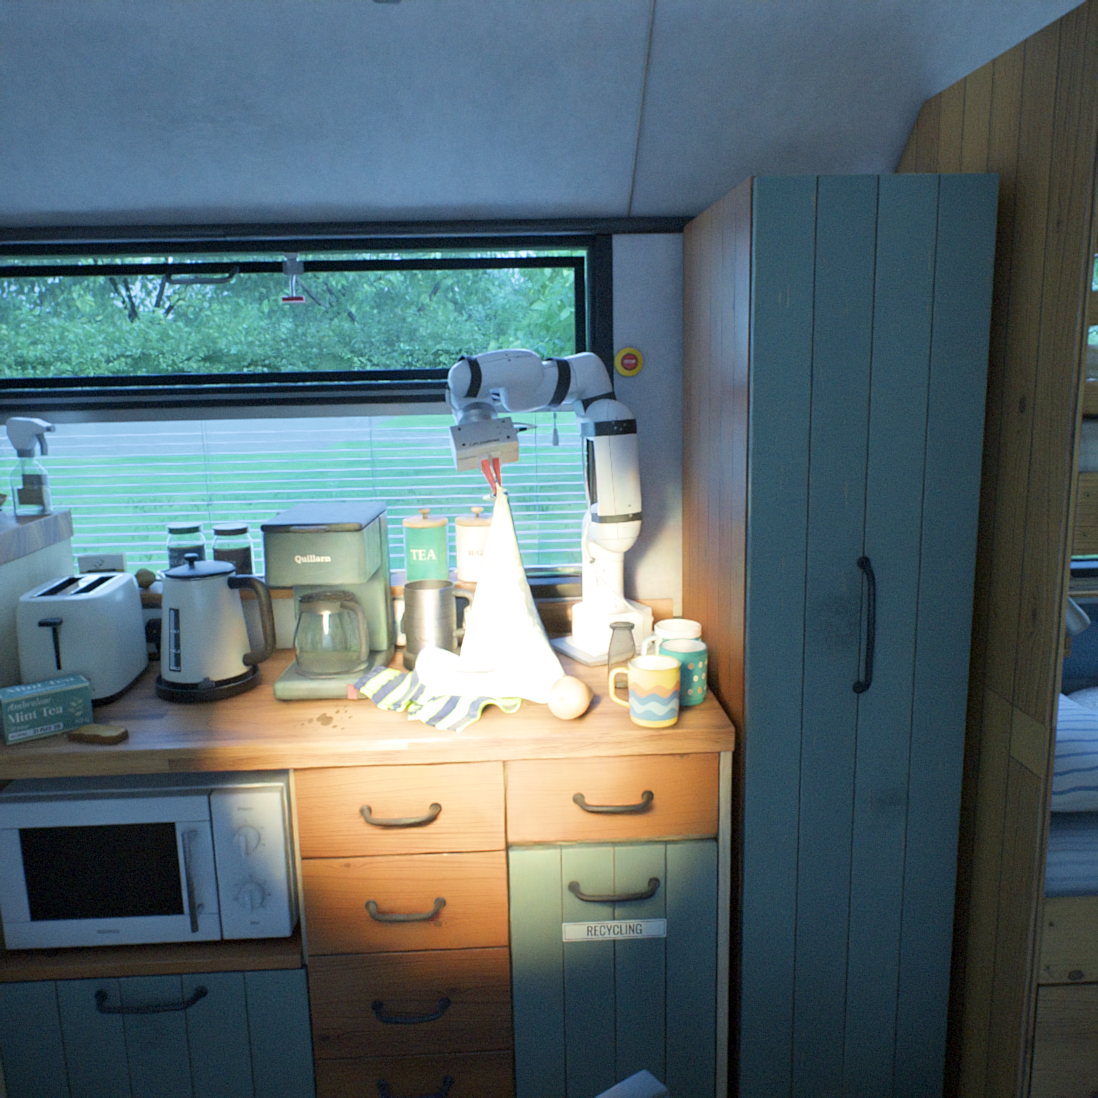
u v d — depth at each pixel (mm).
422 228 1874
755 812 1544
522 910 1557
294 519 1626
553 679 1624
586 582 1866
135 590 1780
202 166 1752
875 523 1465
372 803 1512
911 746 1536
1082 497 1304
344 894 1538
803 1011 1615
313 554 1595
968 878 1613
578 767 1516
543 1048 1606
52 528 1874
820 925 1587
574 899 1558
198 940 1574
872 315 1408
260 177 1778
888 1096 1653
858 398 1429
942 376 1428
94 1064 1574
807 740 1525
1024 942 1439
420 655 1616
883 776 1543
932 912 1592
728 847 1553
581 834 1538
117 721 1576
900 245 1390
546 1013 1594
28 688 1518
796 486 1449
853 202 1376
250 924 1573
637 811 1535
